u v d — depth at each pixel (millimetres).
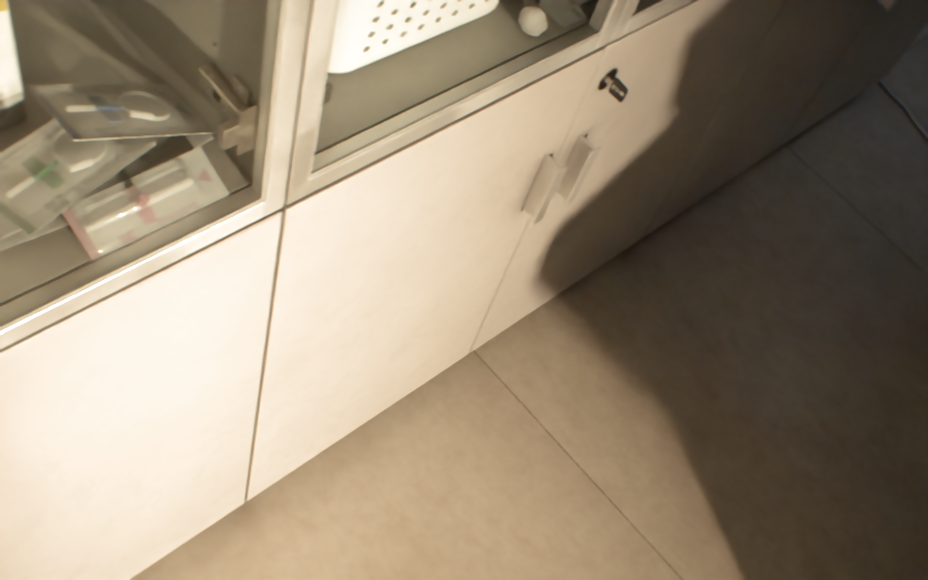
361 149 902
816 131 2191
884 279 2012
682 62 1293
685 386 1762
